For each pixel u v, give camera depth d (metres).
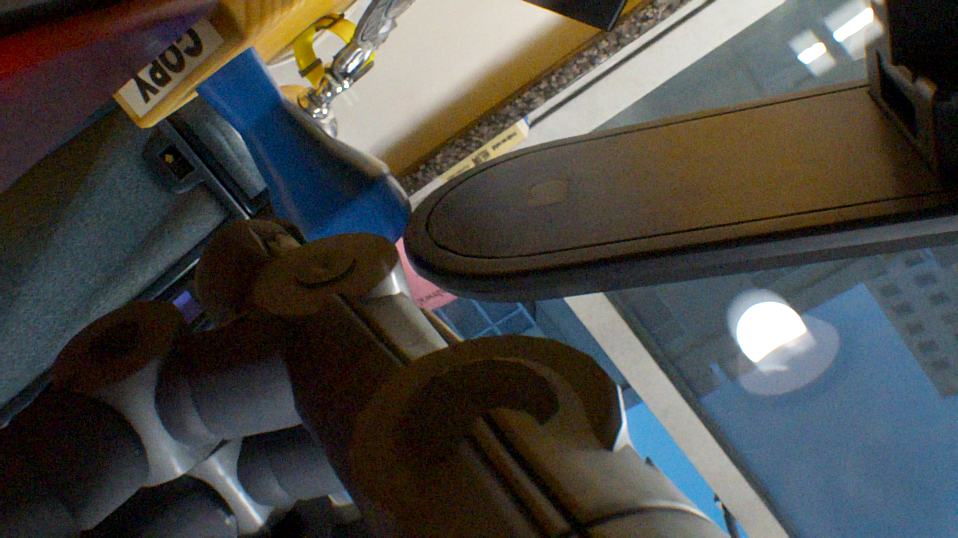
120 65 0.081
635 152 0.182
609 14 0.126
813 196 0.142
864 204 0.135
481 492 0.053
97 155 0.200
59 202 0.194
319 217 0.158
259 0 0.148
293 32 0.527
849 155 0.151
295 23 0.470
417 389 0.070
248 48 0.161
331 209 0.157
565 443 0.058
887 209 0.131
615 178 0.173
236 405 0.088
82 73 0.072
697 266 0.140
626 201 0.161
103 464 0.086
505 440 0.059
